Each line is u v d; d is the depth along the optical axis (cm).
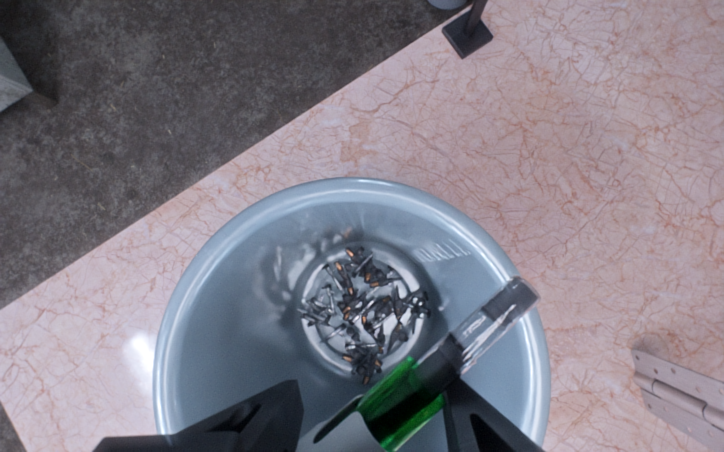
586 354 49.3
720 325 49.3
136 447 7.1
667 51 53.4
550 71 53.4
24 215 137.6
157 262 51.7
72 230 136.7
